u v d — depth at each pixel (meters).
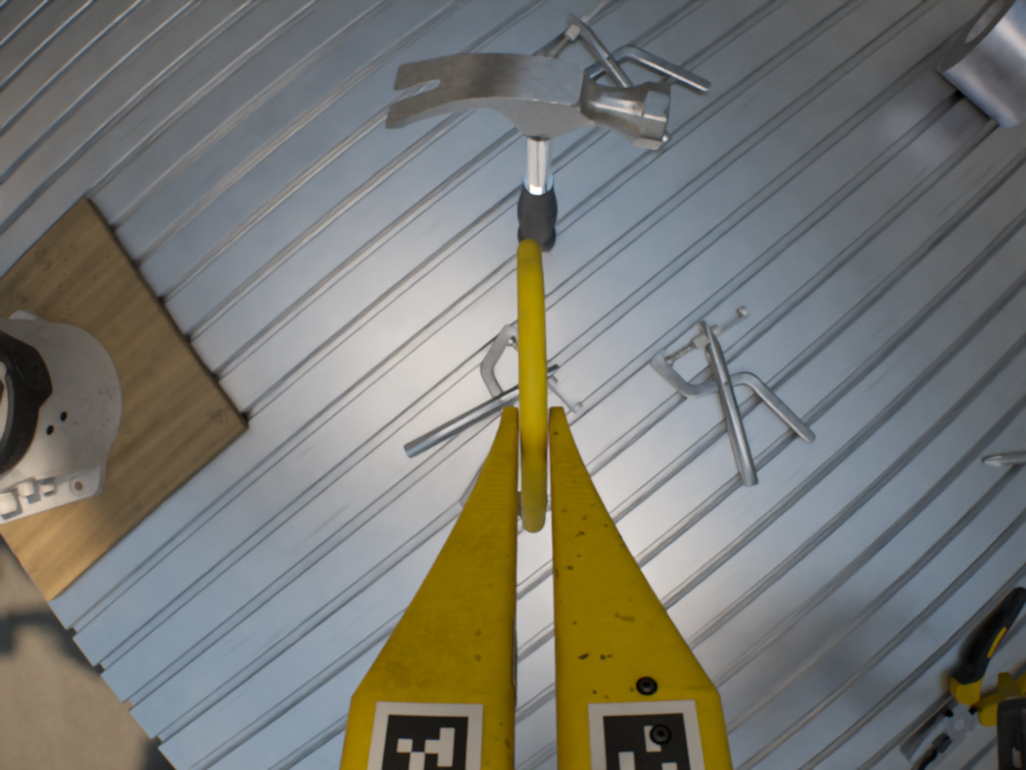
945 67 0.587
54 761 1.516
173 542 0.626
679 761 0.103
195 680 0.611
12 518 0.592
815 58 0.621
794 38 0.621
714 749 0.104
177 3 0.625
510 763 0.107
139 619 0.612
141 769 1.515
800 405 0.614
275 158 0.621
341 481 0.614
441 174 0.620
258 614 0.612
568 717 0.111
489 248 0.618
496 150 0.632
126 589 0.615
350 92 0.622
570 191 0.619
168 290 0.623
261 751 0.609
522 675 0.610
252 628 0.612
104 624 0.612
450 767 0.103
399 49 0.635
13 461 0.488
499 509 0.150
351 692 0.610
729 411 0.602
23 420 0.478
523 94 0.299
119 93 0.624
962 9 0.621
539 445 0.175
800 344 0.615
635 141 0.316
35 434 0.503
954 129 0.619
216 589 0.613
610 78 0.621
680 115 0.620
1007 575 0.609
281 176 0.621
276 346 0.617
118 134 0.623
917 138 0.619
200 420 0.602
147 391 0.603
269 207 0.632
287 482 0.615
